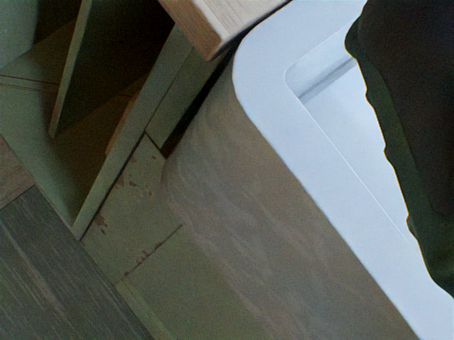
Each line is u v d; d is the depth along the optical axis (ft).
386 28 0.233
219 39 1.754
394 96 0.217
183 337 3.892
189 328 3.710
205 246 2.497
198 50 1.852
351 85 2.642
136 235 3.367
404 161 0.200
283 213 1.912
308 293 2.079
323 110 2.610
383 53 0.230
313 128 1.781
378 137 2.626
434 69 0.205
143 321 4.202
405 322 1.747
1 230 4.555
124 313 4.593
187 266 3.191
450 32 0.213
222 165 2.027
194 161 2.171
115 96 4.402
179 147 2.308
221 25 1.753
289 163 1.757
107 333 4.556
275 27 1.808
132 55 3.899
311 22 1.826
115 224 3.519
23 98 4.312
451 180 0.176
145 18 3.497
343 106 2.624
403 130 0.207
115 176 3.121
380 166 2.610
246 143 1.846
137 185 2.978
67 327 4.523
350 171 1.778
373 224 1.766
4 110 4.282
